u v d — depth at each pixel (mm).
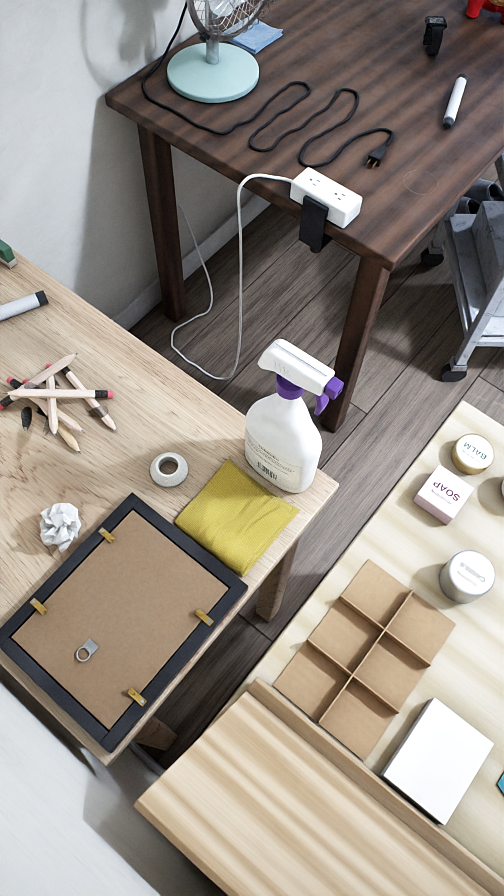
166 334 1936
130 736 754
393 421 1822
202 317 1967
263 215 2163
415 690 803
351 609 844
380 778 757
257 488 889
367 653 802
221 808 549
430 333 1962
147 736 1048
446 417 1833
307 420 770
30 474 899
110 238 1631
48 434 927
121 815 660
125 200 1589
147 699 755
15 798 426
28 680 778
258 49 1374
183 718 1465
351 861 593
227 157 1221
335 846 600
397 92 1323
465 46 1406
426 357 1922
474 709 794
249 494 885
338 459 1766
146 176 1496
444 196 1189
